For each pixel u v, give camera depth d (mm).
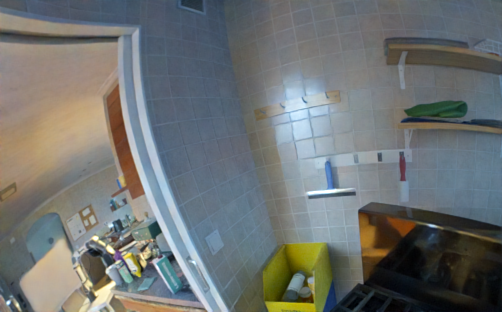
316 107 856
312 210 1192
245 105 884
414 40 471
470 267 450
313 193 1067
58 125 553
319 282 1125
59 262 1321
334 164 998
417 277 578
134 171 824
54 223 3660
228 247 912
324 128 913
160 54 356
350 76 741
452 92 682
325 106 847
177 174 606
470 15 375
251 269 1094
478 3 297
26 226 1273
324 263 1220
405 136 858
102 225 3573
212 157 765
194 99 597
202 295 806
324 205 1163
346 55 679
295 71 756
